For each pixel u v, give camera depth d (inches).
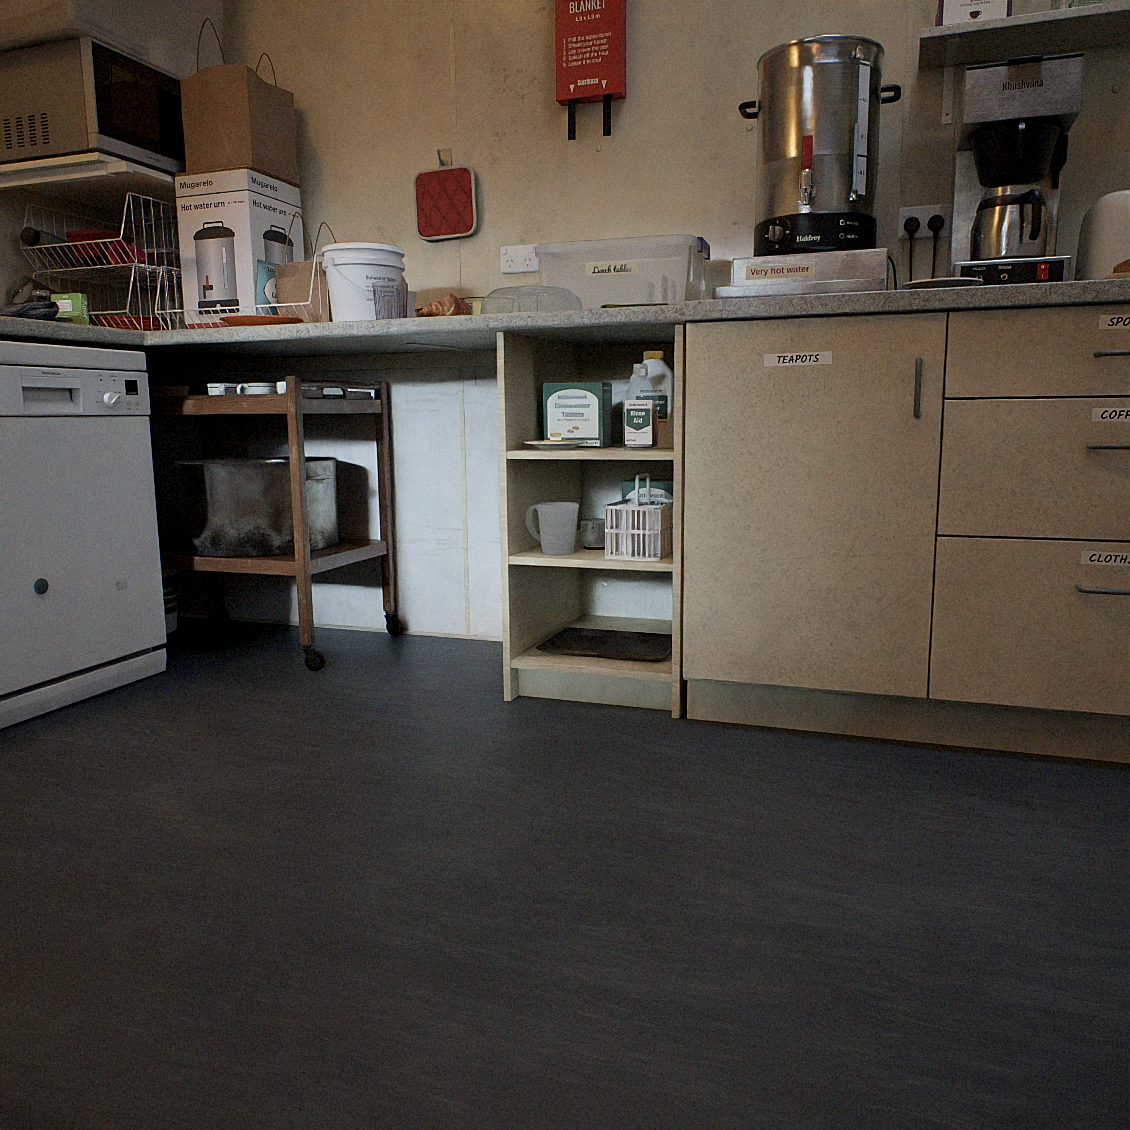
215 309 99.52
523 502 87.99
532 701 86.98
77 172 95.94
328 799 65.19
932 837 58.44
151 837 59.56
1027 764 70.29
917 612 71.59
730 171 93.85
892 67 87.55
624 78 95.25
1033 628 68.99
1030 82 69.90
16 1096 36.88
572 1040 39.84
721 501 75.44
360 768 70.87
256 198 101.48
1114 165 82.78
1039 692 69.51
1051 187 77.38
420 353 107.51
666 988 43.38
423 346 96.05
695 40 93.11
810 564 73.79
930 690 72.13
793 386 72.19
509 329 80.64
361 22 104.83
